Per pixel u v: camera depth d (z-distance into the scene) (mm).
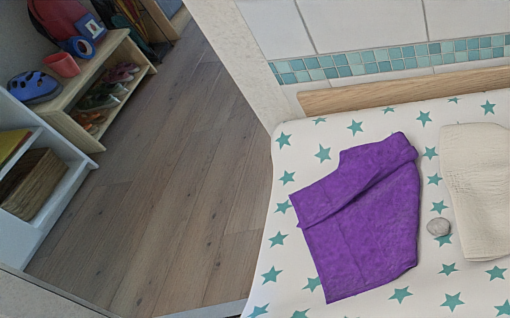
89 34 2049
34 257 1564
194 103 2246
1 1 1853
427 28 680
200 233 1644
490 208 602
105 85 2131
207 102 2253
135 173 1875
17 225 1487
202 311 1412
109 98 2080
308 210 595
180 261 1554
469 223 564
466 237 542
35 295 1082
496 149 660
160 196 1779
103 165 1910
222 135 2061
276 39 631
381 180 638
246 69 661
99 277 1506
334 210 588
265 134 2067
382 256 543
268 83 690
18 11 1924
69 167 1795
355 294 488
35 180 1624
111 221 1684
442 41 705
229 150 1984
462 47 723
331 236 568
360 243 558
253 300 508
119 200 1763
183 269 1530
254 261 1555
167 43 2632
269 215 606
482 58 751
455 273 507
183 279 1501
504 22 704
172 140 2033
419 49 705
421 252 555
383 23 653
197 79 2409
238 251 1585
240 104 2241
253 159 1941
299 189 637
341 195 614
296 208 597
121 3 2332
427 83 738
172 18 2794
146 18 2596
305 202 604
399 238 553
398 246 543
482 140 661
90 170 1887
